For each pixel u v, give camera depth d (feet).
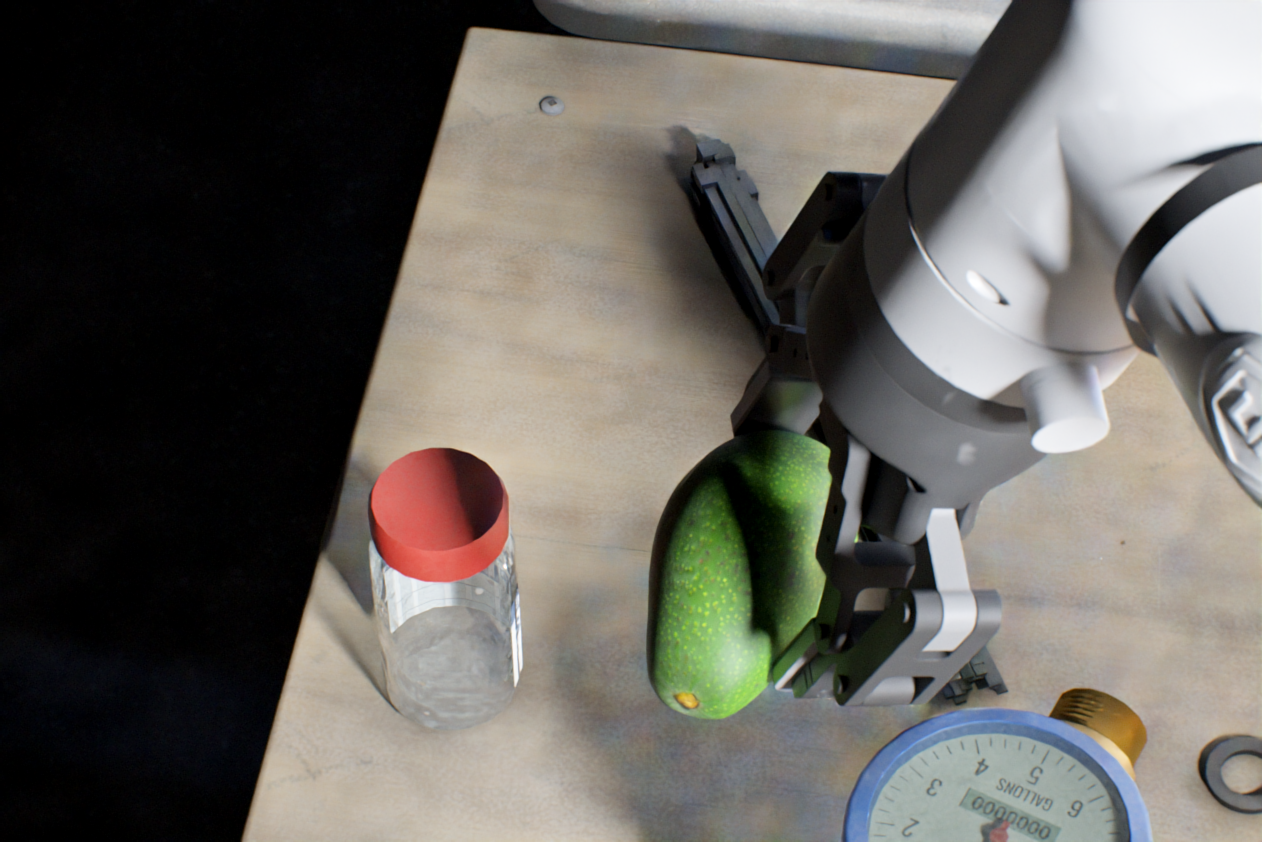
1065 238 2.209
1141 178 2.090
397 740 3.458
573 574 3.608
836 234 2.733
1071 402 2.327
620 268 3.918
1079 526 3.651
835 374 2.498
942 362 2.382
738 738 3.460
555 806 3.402
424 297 3.887
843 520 2.634
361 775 3.428
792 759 3.441
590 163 4.038
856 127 4.081
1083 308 2.272
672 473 3.705
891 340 2.412
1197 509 3.667
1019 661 3.526
